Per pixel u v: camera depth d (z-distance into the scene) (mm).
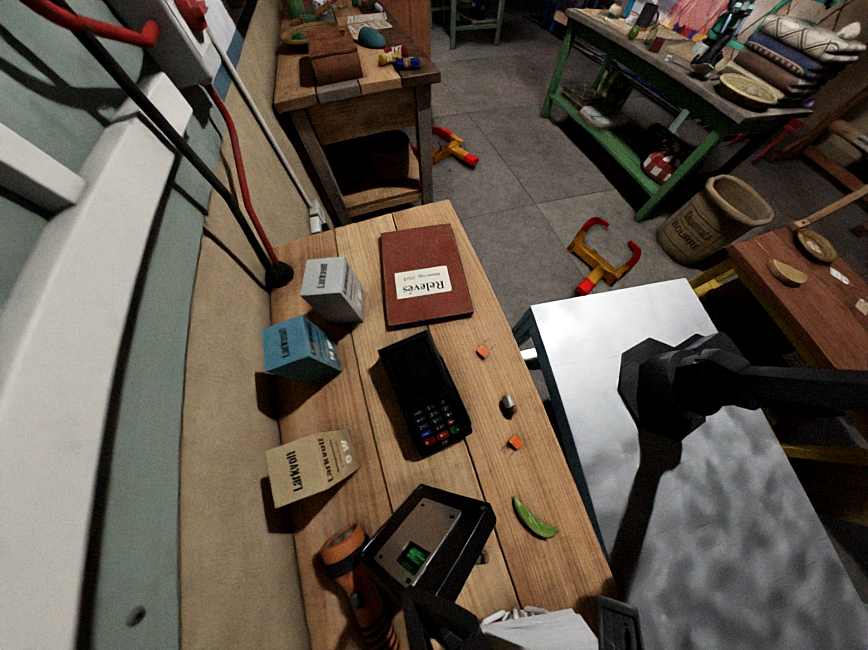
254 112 555
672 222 1315
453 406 348
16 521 82
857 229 1505
